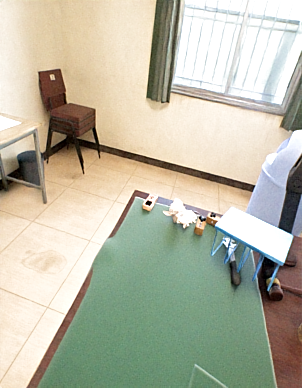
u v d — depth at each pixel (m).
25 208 2.174
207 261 0.938
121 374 0.589
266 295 0.847
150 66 2.593
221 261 0.949
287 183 0.808
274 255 0.732
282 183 1.612
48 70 2.537
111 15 2.563
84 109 2.773
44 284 1.587
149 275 0.844
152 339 0.668
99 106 3.085
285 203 0.839
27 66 2.357
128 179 2.865
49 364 0.584
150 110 2.928
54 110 2.585
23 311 1.424
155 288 0.804
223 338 0.699
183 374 0.609
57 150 3.180
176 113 2.859
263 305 0.812
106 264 0.855
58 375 0.568
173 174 3.138
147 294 0.781
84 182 2.671
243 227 0.849
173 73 2.740
